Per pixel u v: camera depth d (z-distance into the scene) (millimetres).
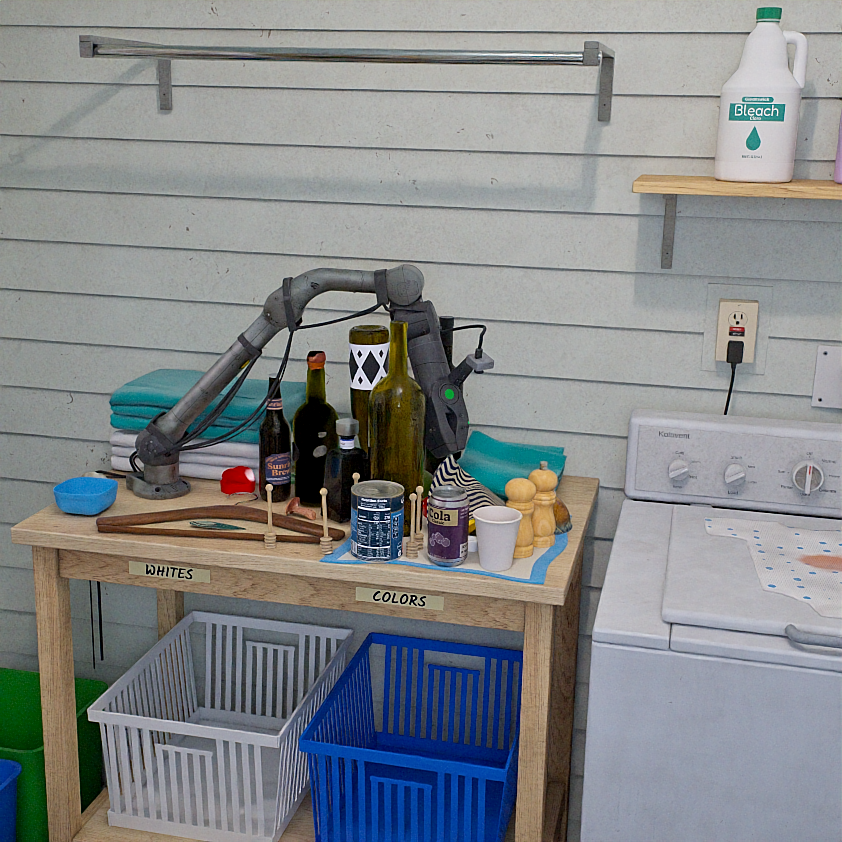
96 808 2360
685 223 2261
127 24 2414
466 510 1902
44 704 2164
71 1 2433
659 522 2108
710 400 2330
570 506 2228
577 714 2556
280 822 2229
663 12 2176
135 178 2493
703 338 2298
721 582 1786
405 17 2284
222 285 2506
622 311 2324
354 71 2332
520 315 2372
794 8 2125
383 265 2419
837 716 1620
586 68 2231
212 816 2208
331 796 2269
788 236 2223
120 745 2204
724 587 1767
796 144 2177
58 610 2111
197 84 2410
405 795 2383
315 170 2401
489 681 2490
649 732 1690
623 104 2234
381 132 2349
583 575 2475
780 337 2272
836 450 2117
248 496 2243
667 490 2206
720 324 2249
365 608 1977
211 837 2224
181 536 2029
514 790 2309
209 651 2630
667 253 2261
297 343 2499
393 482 1975
